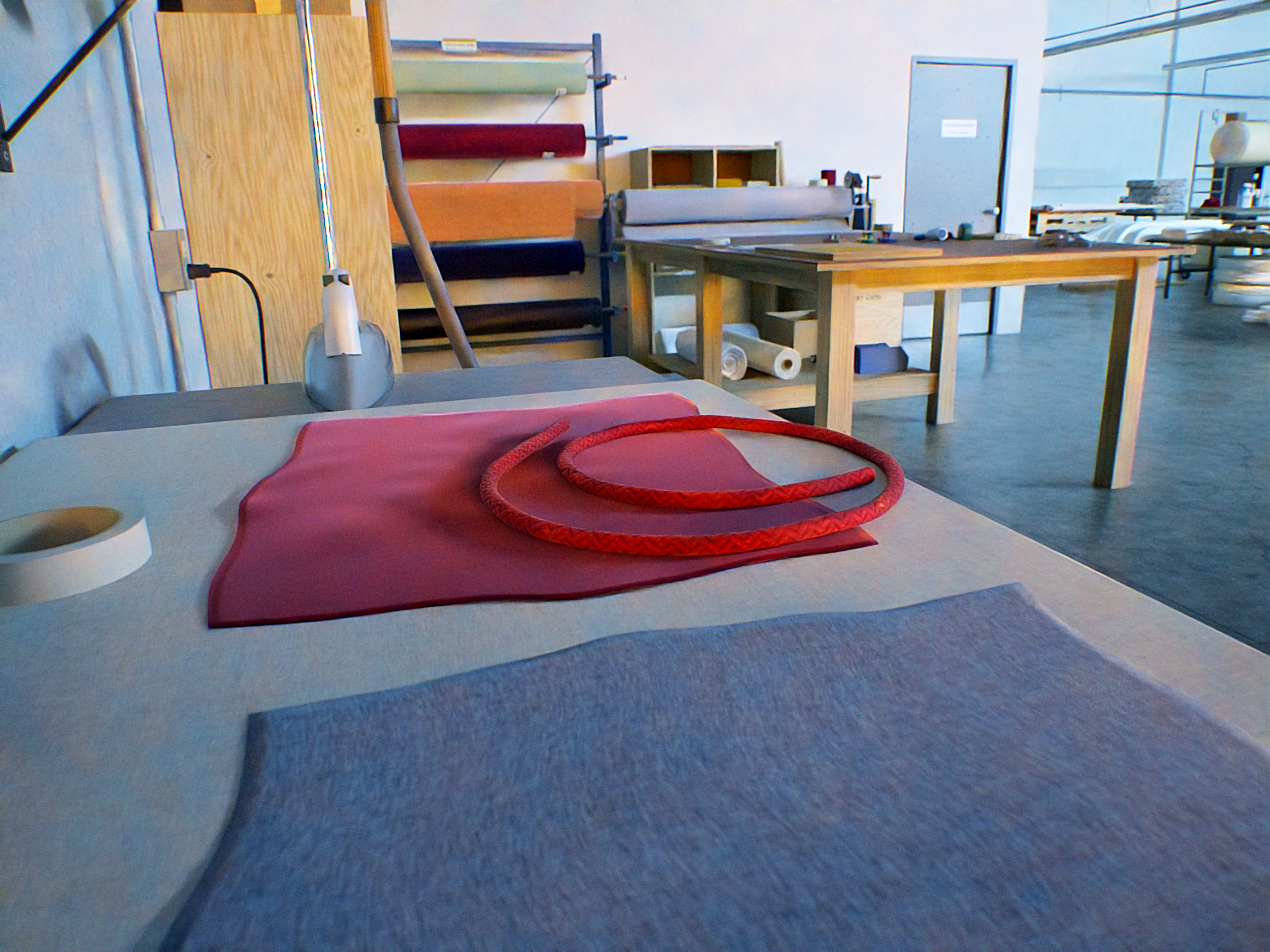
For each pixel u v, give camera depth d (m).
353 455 0.719
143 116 1.417
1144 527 2.983
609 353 6.044
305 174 1.825
